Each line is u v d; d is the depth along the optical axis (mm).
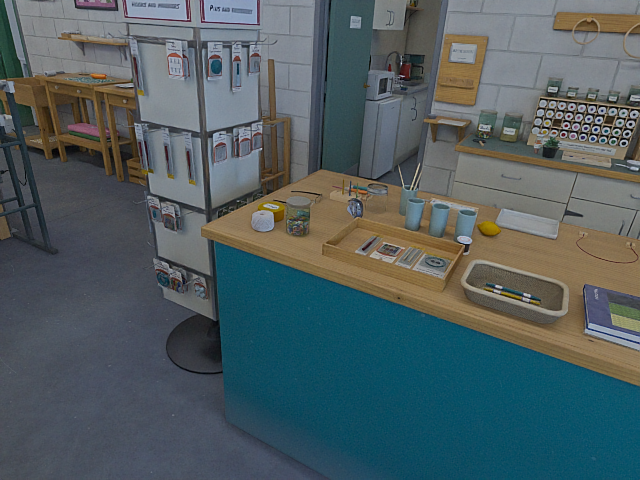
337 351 1347
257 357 1556
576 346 961
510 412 1120
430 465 1328
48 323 2315
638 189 2268
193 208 1732
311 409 1512
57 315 2379
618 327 965
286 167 3790
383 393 1316
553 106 2579
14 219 3424
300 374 1473
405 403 1286
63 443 1679
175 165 1696
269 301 1418
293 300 1362
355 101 4126
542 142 2686
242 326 1534
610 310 1025
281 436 1658
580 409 1022
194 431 1760
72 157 4944
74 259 2923
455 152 3087
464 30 2782
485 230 1443
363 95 4283
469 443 1222
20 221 3397
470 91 2876
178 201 1761
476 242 1413
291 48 3424
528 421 1103
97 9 4284
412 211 1435
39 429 1729
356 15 3684
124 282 2706
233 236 1358
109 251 3046
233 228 1410
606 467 1043
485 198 2674
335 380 1399
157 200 1788
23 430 1721
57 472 1573
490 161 2581
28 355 2094
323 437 1535
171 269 1868
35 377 1972
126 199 3914
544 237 1473
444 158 3141
